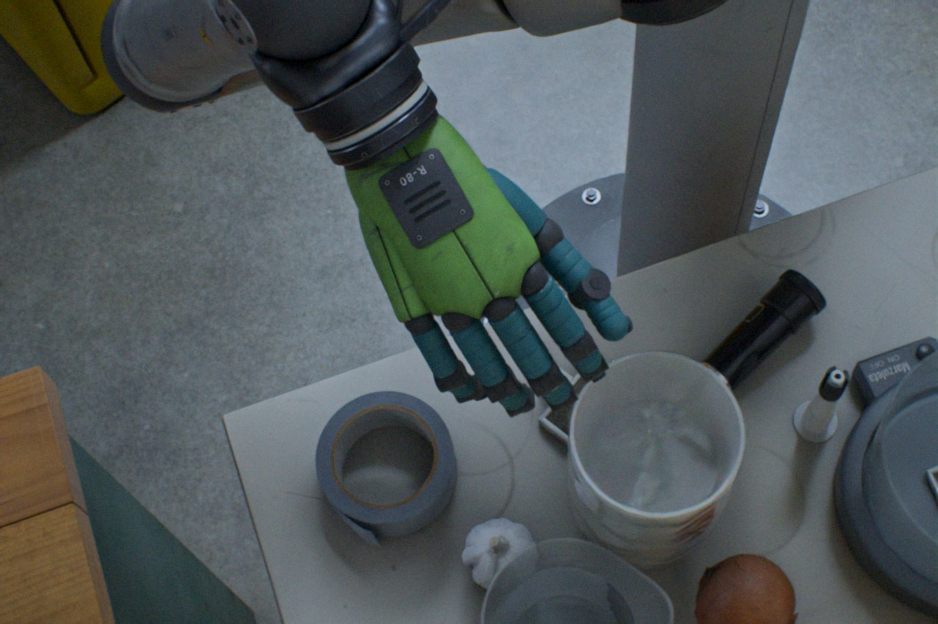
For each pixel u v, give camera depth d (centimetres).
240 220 216.7
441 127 68.9
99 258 215.5
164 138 223.2
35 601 107.7
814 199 212.6
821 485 113.8
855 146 215.7
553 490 114.9
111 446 203.6
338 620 111.8
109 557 120.7
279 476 116.7
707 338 119.3
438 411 118.1
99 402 206.3
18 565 108.8
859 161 214.6
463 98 222.9
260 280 212.5
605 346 119.6
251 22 64.0
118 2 93.9
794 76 221.1
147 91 89.4
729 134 133.9
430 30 87.8
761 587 103.6
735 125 132.6
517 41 226.5
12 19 205.7
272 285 212.1
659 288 121.3
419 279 68.8
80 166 222.0
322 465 112.2
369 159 67.5
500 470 115.8
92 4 205.7
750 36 118.9
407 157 68.2
